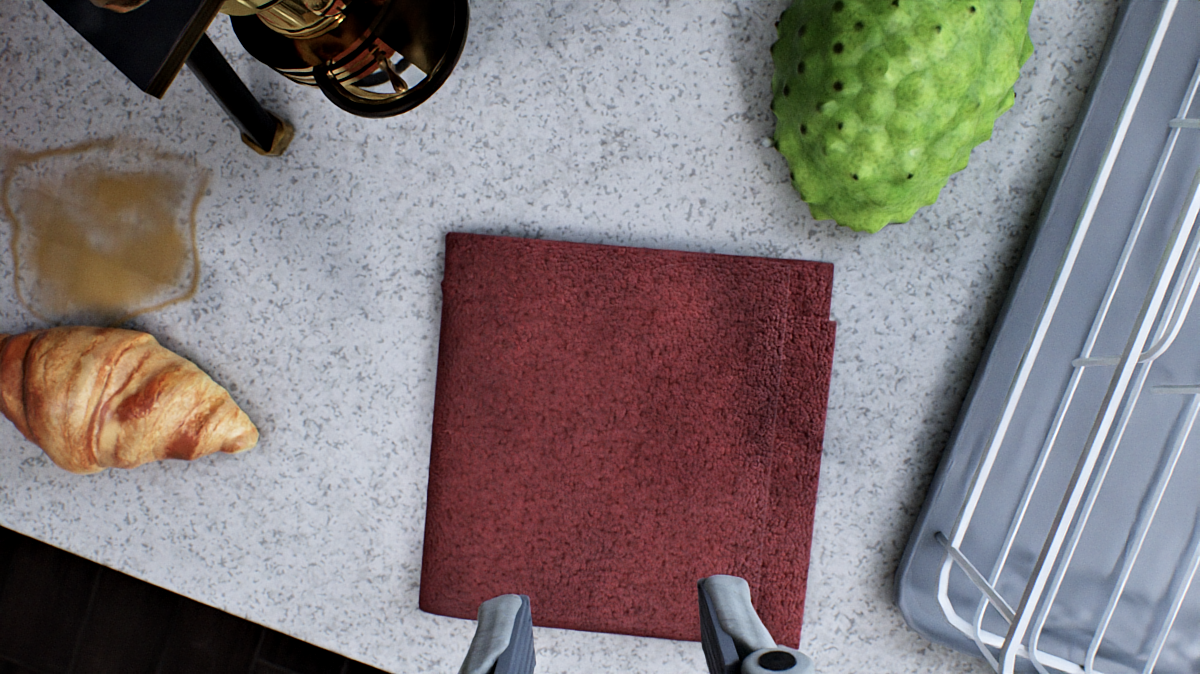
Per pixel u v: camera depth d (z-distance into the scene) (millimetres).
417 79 370
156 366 425
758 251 424
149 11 260
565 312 413
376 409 441
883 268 421
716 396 412
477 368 420
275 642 1417
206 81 393
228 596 454
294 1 301
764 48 417
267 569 451
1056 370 418
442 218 432
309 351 441
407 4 309
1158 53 405
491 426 420
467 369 422
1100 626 406
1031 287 416
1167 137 407
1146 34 404
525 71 424
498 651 234
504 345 417
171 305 444
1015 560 426
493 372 419
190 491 451
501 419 419
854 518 431
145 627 1429
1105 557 424
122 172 440
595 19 421
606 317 412
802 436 421
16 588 1437
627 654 443
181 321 444
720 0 416
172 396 419
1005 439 422
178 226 440
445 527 427
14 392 415
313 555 449
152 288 443
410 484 443
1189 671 425
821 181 398
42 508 456
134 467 432
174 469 450
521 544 423
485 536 424
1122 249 412
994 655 426
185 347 445
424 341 437
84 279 445
